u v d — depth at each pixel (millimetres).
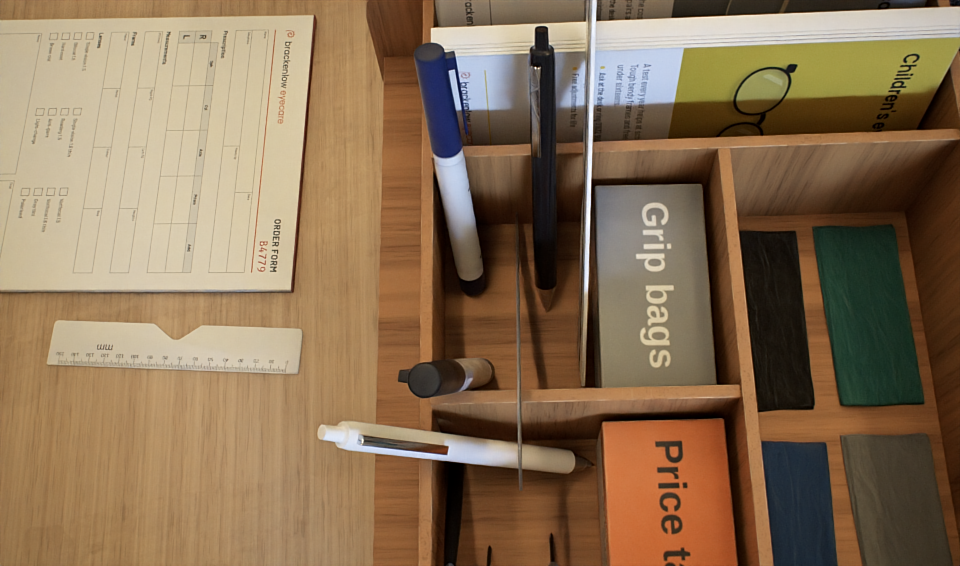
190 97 753
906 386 465
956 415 443
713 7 462
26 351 698
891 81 440
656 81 439
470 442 411
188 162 735
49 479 668
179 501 659
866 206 490
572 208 488
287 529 649
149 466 667
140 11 787
